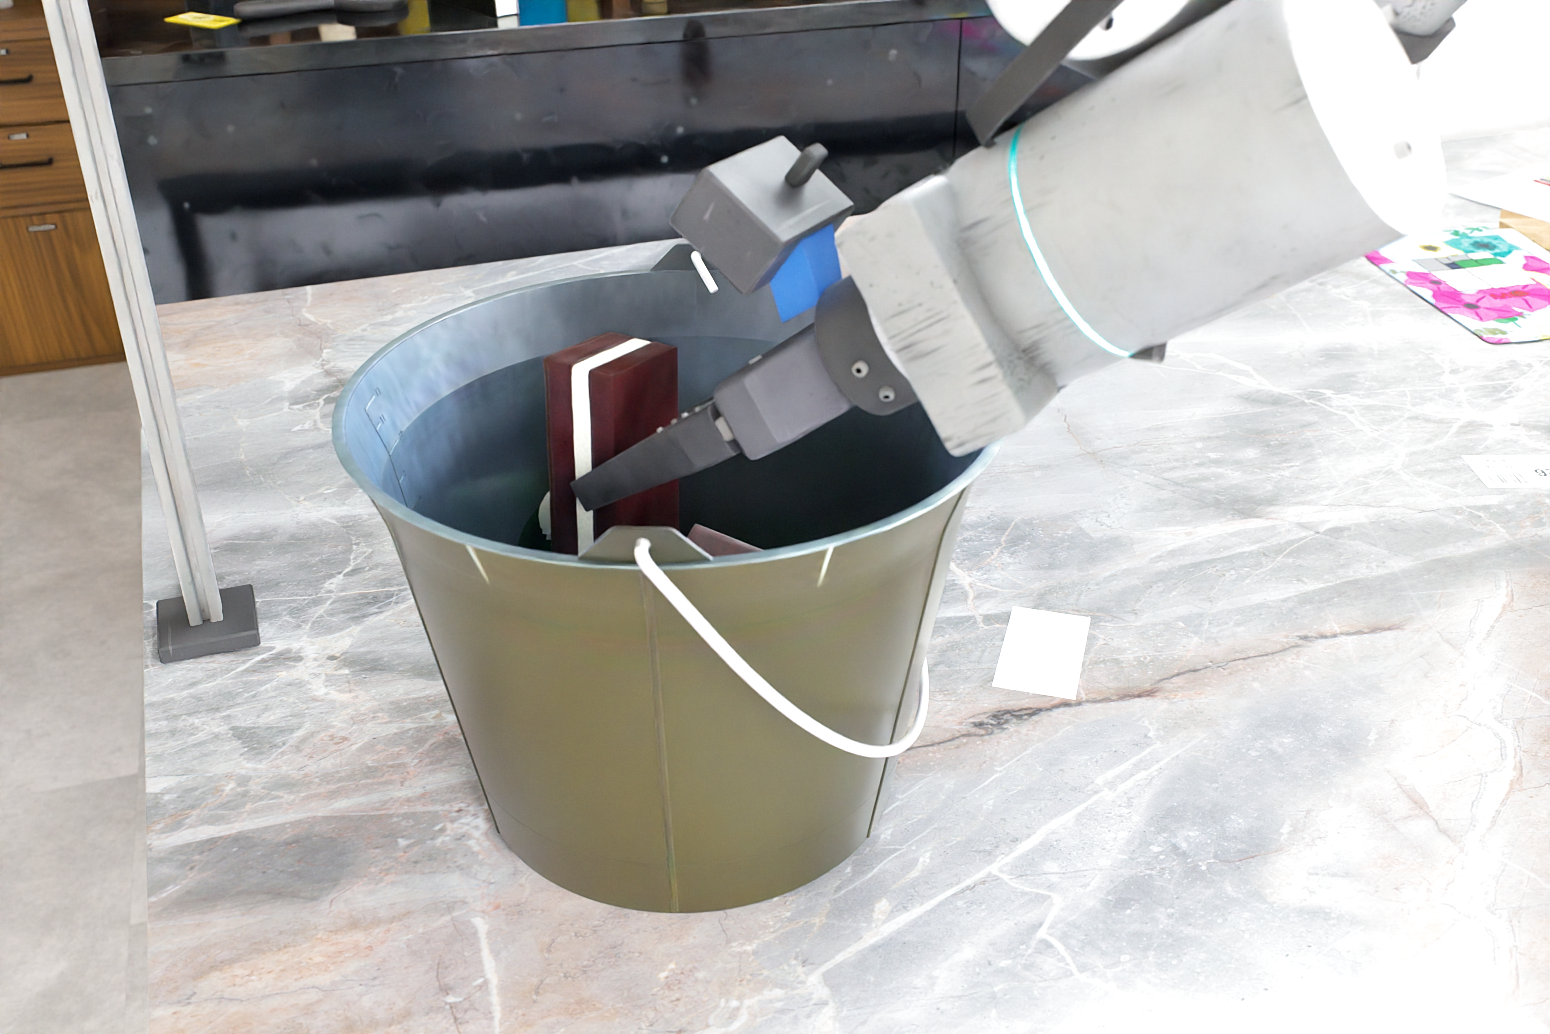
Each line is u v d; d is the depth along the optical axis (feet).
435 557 2.172
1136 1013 2.343
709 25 5.549
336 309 4.741
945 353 1.844
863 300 2.030
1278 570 3.425
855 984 2.395
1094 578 3.400
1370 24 1.677
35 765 7.020
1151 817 2.724
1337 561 3.456
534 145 5.571
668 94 5.632
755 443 2.083
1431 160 1.690
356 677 3.094
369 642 3.200
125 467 9.481
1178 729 2.939
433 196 5.548
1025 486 3.760
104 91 2.650
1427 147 1.692
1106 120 1.737
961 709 2.995
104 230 2.756
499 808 2.575
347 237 5.524
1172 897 2.554
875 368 2.040
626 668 2.160
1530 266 4.975
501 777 2.477
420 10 5.577
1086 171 1.742
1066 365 1.894
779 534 3.019
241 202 5.352
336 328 4.614
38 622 8.020
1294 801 2.759
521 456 2.863
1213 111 1.643
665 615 2.089
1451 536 3.547
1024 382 1.854
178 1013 2.351
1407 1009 2.347
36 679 7.589
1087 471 3.824
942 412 1.879
